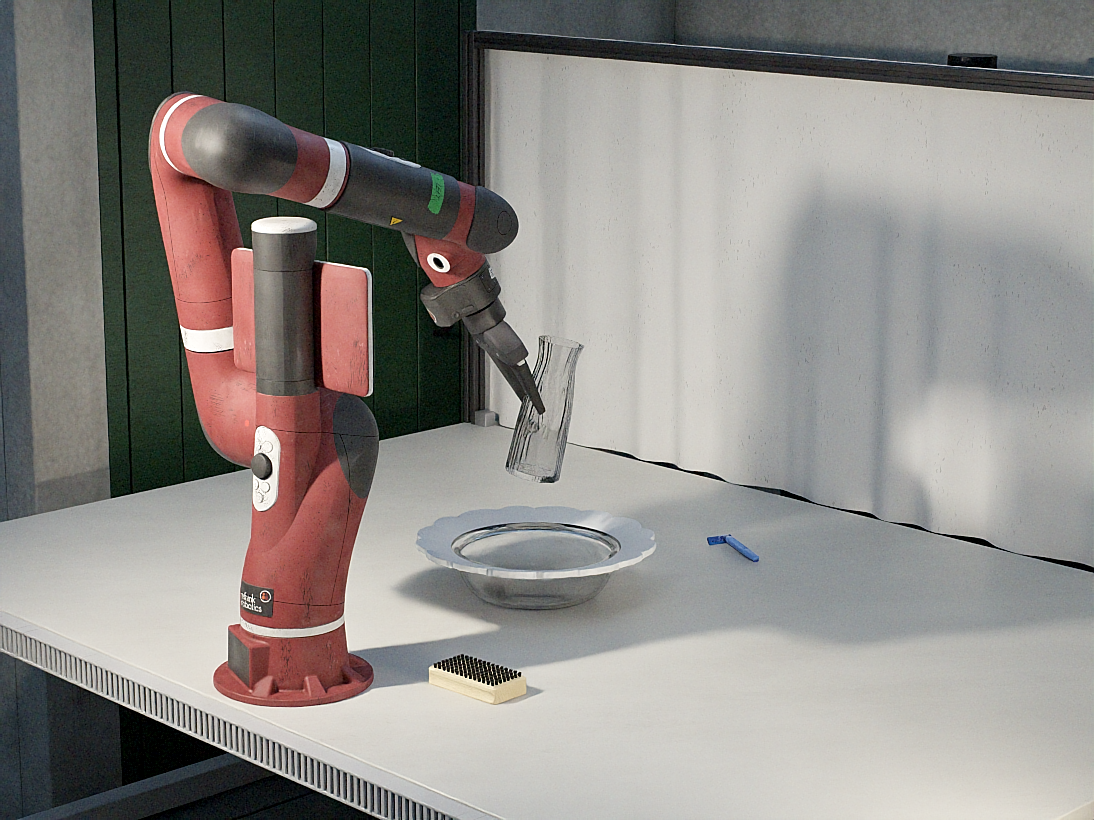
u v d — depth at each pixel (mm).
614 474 4118
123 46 4119
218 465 4425
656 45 3991
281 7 4353
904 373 3770
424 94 4641
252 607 2991
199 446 4386
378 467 4158
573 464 4186
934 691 3036
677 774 2754
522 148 4328
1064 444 3579
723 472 4088
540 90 4281
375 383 4676
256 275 2925
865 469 3871
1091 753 2824
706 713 2954
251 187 2892
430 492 3993
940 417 3722
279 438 2950
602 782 2728
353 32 4485
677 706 2978
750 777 2745
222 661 3137
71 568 3549
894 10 4705
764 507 3910
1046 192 3524
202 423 3141
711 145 4006
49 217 4066
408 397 4746
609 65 4140
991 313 3643
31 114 4006
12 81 3986
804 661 3149
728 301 4017
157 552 3635
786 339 3958
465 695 3011
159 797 4051
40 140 4027
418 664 3130
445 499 3950
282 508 2962
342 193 2950
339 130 4501
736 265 3984
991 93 3572
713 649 3196
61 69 4034
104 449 4230
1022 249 3570
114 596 3414
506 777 2742
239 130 2856
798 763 2789
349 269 2892
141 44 4145
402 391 4731
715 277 4048
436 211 3037
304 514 2966
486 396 4510
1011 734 2885
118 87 4128
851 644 3219
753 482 4046
